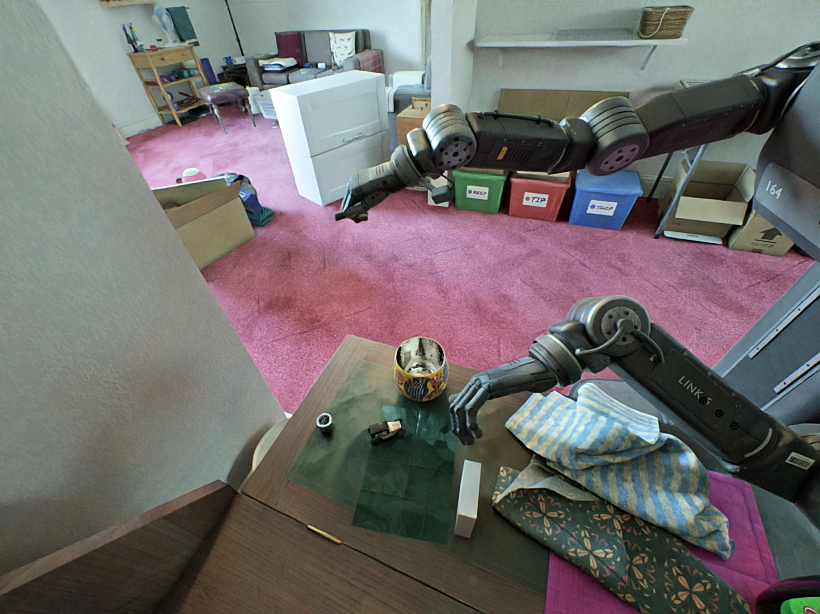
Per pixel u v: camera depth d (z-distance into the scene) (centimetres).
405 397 58.0
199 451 86.2
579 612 37.4
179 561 41.1
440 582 40.0
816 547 40.5
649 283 184.3
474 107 256.1
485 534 43.2
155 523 36.7
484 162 52.6
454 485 47.5
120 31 401.6
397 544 42.9
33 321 50.6
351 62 414.9
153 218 63.2
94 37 381.3
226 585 40.9
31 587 27.1
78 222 53.0
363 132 262.9
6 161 44.5
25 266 48.5
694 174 211.2
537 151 53.2
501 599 38.6
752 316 163.6
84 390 59.0
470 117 49.2
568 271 195.2
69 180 50.8
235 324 178.4
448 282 193.8
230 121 462.4
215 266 217.4
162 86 423.4
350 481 48.6
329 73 442.9
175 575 41.0
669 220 210.7
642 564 39.9
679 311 168.4
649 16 174.8
